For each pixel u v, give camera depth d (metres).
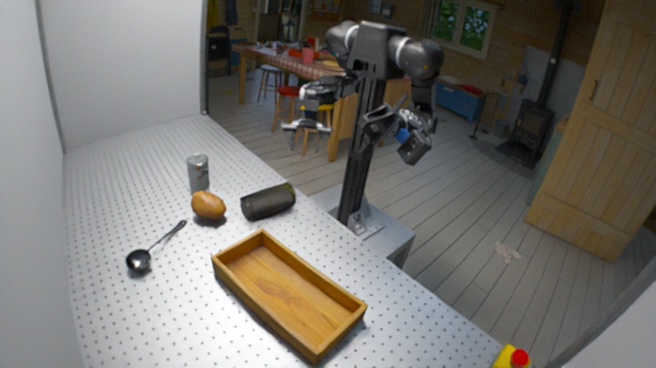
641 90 1.331
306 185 2.313
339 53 0.968
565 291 1.603
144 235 0.690
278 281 0.639
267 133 2.991
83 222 0.674
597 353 0.323
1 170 0.306
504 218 2.273
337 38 0.913
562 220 2.040
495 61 3.994
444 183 2.619
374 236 1.211
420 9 4.612
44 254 0.416
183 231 0.731
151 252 0.650
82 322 0.446
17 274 0.273
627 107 1.436
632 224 1.661
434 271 1.717
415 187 2.493
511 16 3.519
